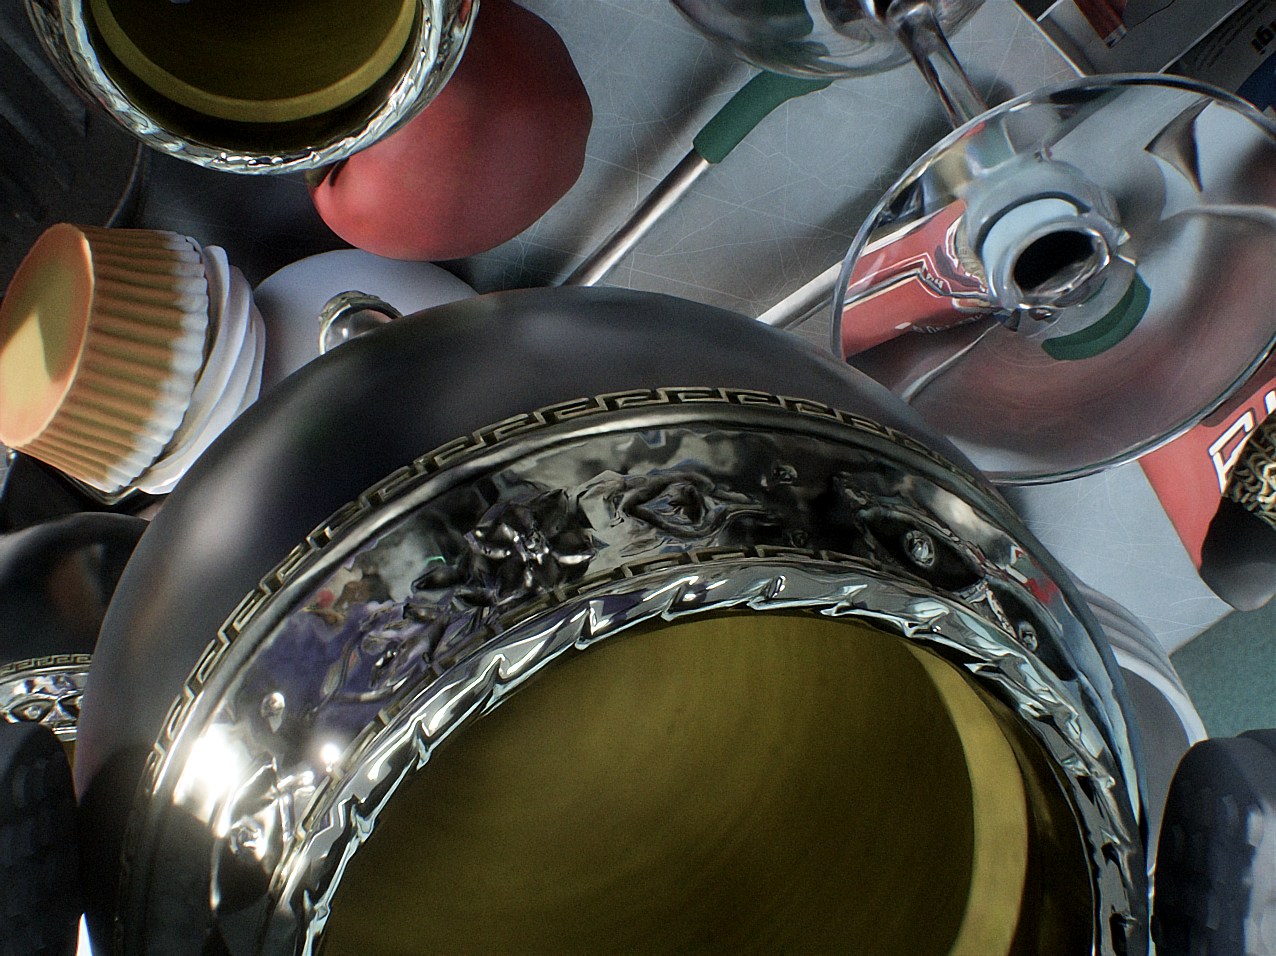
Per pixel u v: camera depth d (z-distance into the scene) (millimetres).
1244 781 131
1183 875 143
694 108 486
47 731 136
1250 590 496
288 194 484
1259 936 126
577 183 496
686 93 482
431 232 422
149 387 420
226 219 486
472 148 410
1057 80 498
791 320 525
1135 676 552
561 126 425
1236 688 2069
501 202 423
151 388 420
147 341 419
